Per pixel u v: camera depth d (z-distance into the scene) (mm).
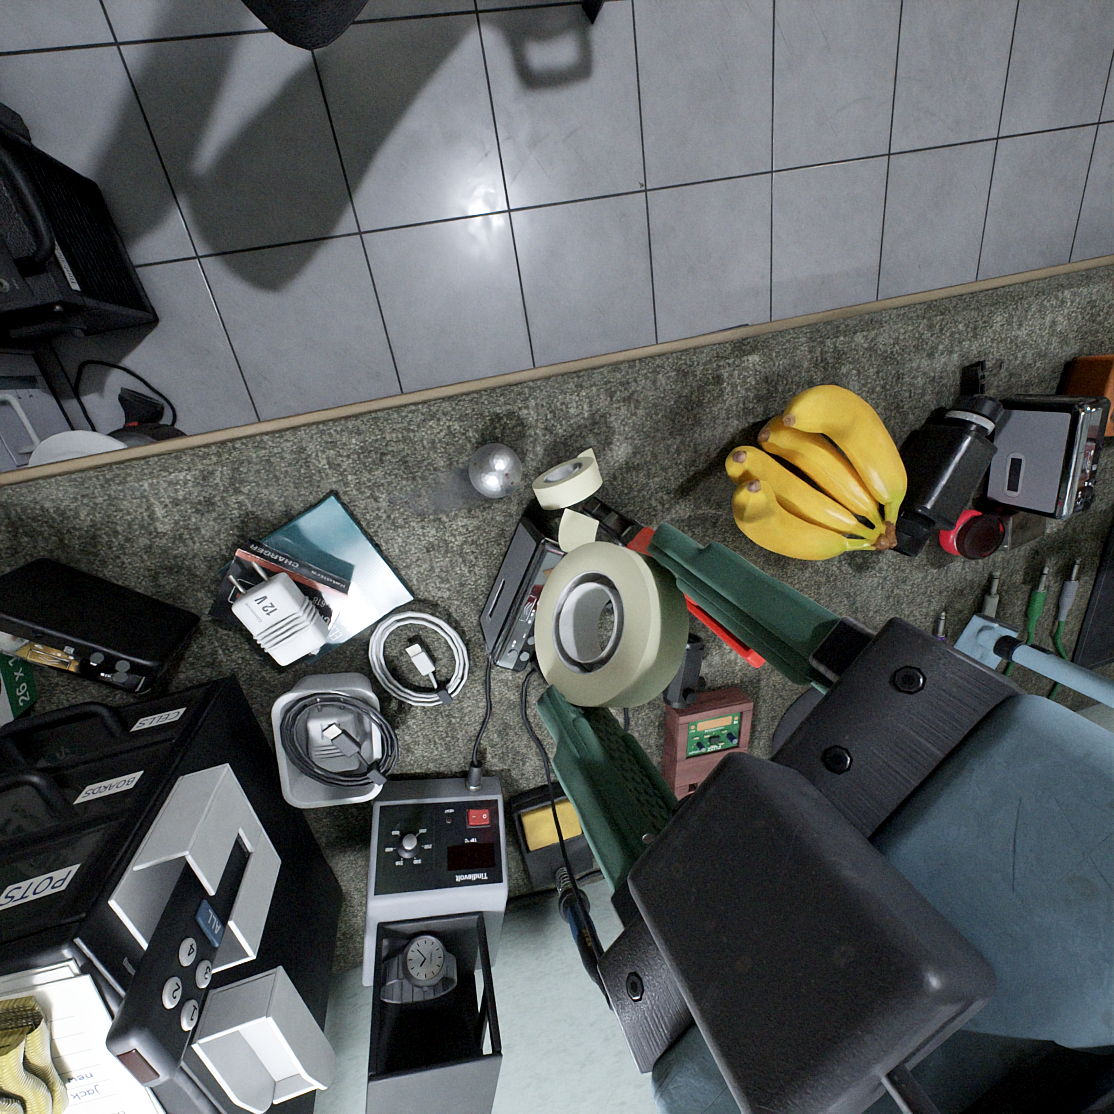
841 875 64
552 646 182
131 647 346
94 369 986
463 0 919
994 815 70
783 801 73
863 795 83
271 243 979
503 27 945
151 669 346
